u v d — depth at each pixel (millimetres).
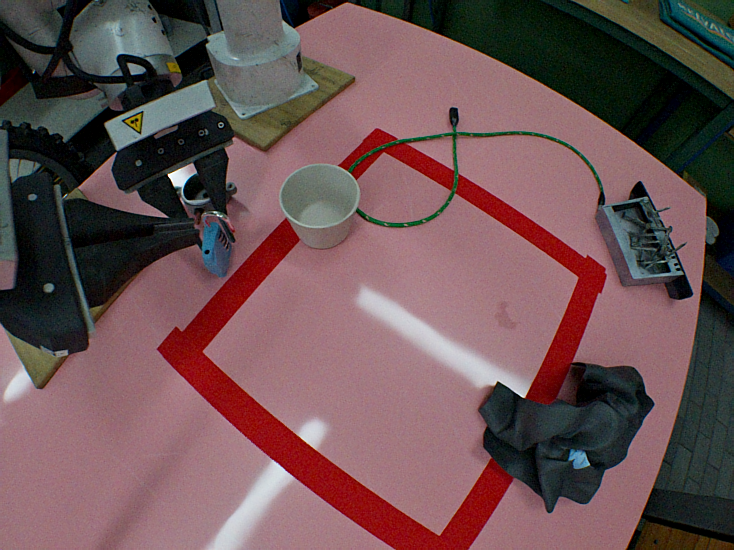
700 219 406
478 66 520
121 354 315
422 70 505
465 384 311
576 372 314
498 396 290
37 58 186
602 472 231
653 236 367
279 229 376
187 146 284
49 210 164
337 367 317
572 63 1240
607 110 1297
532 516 258
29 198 157
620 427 223
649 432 284
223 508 262
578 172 426
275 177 405
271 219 381
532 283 354
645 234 353
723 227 1074
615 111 1272
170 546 243
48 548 226
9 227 107
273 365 317
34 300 137
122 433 283
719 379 1000
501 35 1351
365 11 595
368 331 332
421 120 452
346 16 583
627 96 1177
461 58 528
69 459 267
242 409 299
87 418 286
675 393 300
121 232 201
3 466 254
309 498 269
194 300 341
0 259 99
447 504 267
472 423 297
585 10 599
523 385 310
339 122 446
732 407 948
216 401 301
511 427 271
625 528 245
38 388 286
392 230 377
